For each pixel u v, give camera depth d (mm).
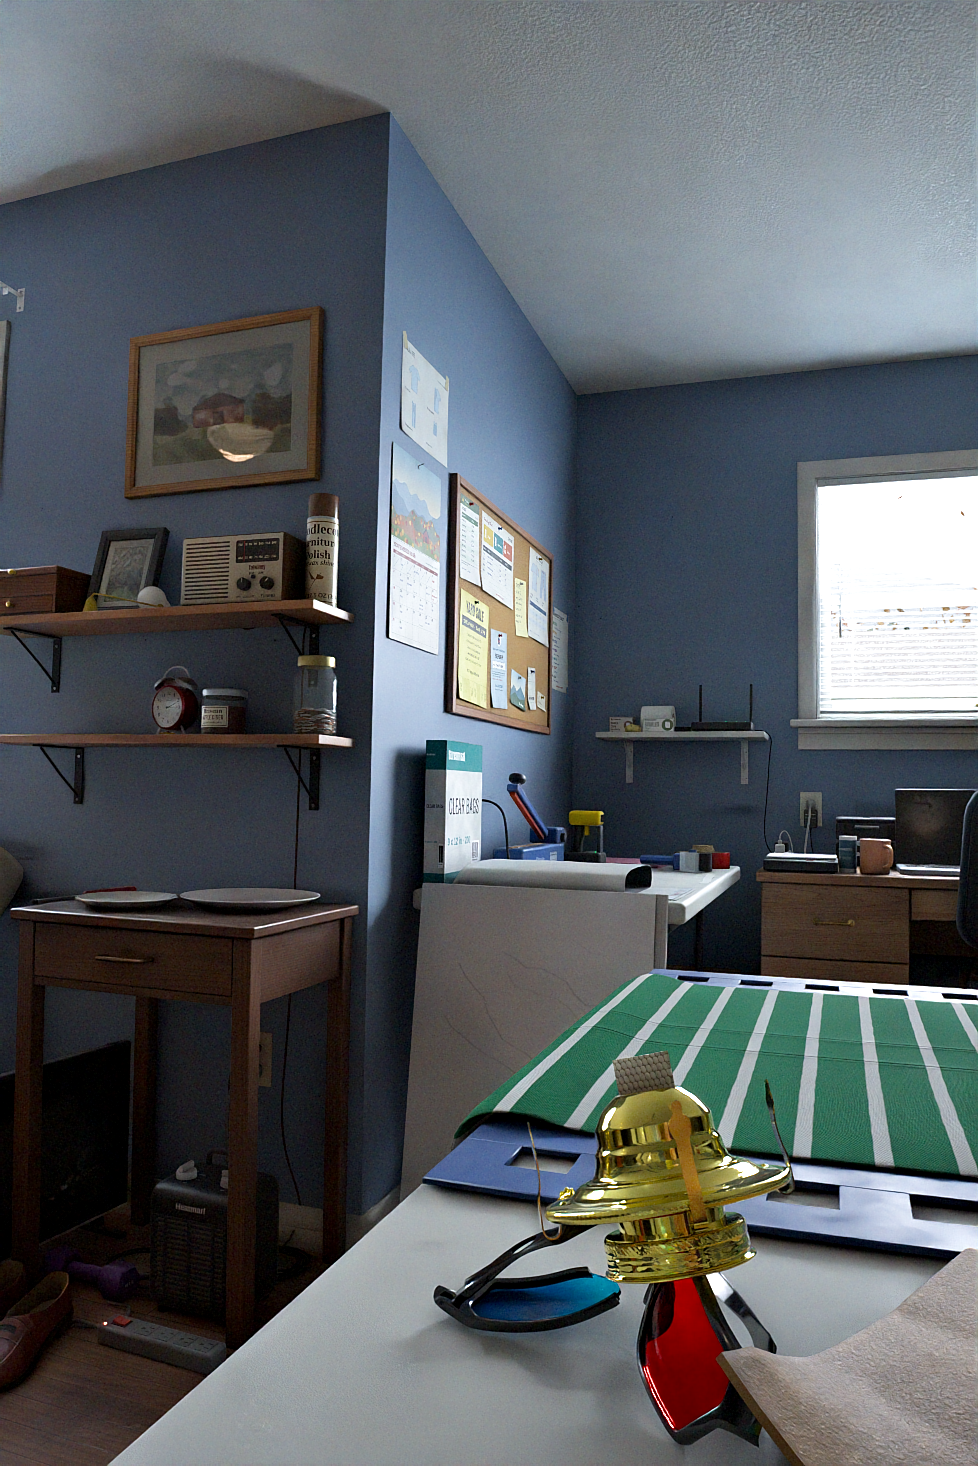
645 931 2024
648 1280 349
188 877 2221
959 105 2095
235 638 2218
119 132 2247
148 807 2267
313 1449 314
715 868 3010
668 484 3616
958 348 3263
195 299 2310
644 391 3665
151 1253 1792
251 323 2219
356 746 2106
